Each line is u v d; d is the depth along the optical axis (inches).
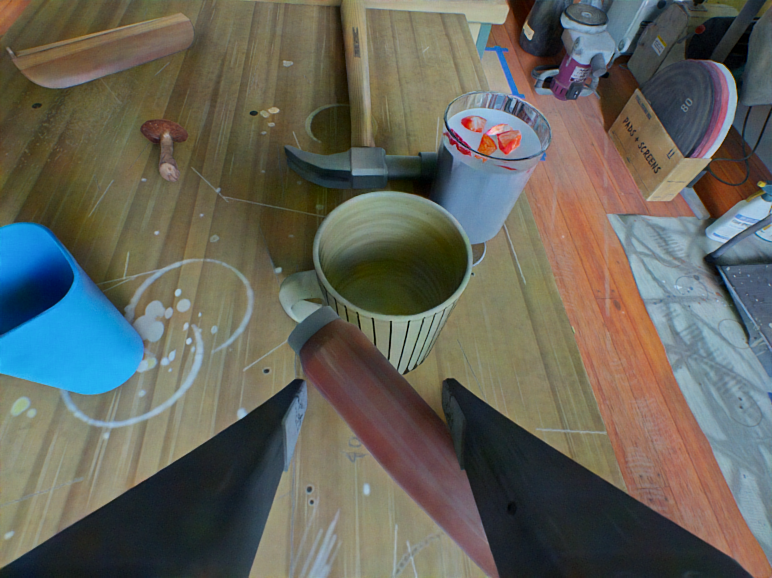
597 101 74.69
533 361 11.51
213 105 16.29
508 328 12.01
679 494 39.73
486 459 3.84
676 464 41.22
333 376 5.26
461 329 11.86
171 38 17.66
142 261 12.18
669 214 60.44
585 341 47.86
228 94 16.75
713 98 51.23
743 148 68.78
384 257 11.18
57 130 14.80
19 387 10.00
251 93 16.91
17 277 8.50
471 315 12.14
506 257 13.43
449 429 5.38
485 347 11.62
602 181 63.13
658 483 40.10
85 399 9.97
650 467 40.84
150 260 12.22
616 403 44.11
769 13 49.05
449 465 4.96
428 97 17.81
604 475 10.04
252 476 3.53
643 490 39.63
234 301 11.73
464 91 18.27
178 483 3.29
